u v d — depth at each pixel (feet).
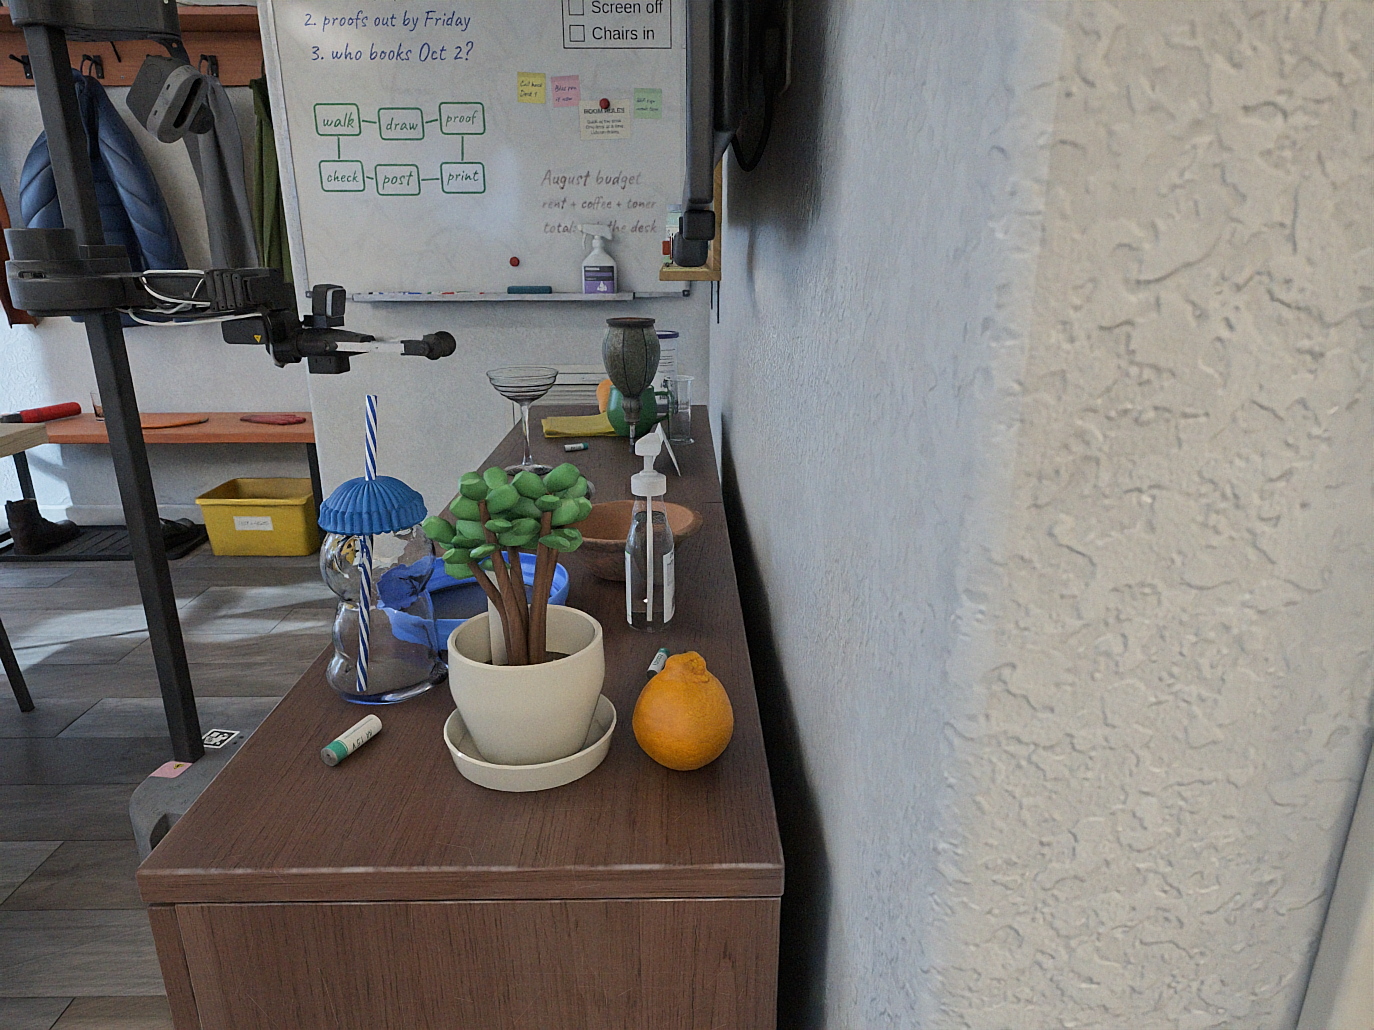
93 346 4.573
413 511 2.246
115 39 4.406
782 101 2.598
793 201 2.365
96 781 6.048
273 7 7.824
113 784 6.014
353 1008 1.829
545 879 1.736
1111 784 1.032
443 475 9.192
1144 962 1.113
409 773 2.030
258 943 1.776
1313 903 1.088
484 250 8.471
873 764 1.424
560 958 1.796
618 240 8.457
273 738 2.173
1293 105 0.812
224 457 11.050
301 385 10.787
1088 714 1.003
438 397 8.943
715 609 2.912
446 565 1.964
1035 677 0.988
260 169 9.570
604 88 8.052
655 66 8.002
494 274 8.539
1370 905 1.023
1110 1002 1.132
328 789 1.972
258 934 1.769
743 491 4.271
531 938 1.780
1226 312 0.868
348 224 8.385
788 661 2.534
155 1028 4.163
